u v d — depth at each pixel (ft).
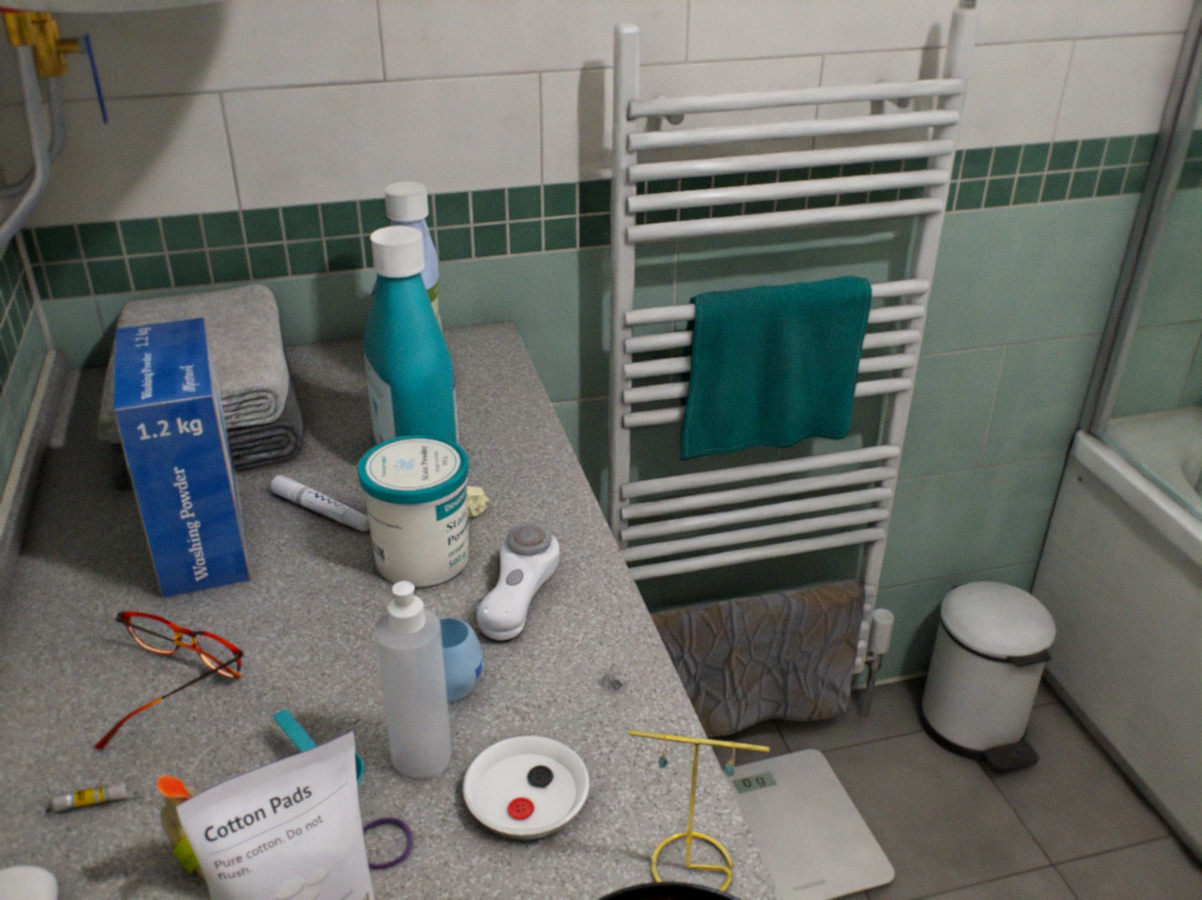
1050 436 6.728
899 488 6.626
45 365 4.733
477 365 4.996
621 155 4.790
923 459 6.556
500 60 4.742
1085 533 6.759
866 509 6.645
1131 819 6.560
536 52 4.763
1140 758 6.548
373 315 4.036
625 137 4.751
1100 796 6.702
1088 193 5.882
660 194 4.921
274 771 2.263
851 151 5.034
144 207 4.675
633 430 5.910
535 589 3.604
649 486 5.718
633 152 4.796
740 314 5.282
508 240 5.173
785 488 5.960
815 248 5.623
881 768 6.873
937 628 7.368
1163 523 6.044
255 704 3.246
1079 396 6.619
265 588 3.686
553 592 3.678
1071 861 6.313
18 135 4.409
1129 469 6.351
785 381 5.476
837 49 5.107
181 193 4.684
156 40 4.361
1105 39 5.437
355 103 4.679
